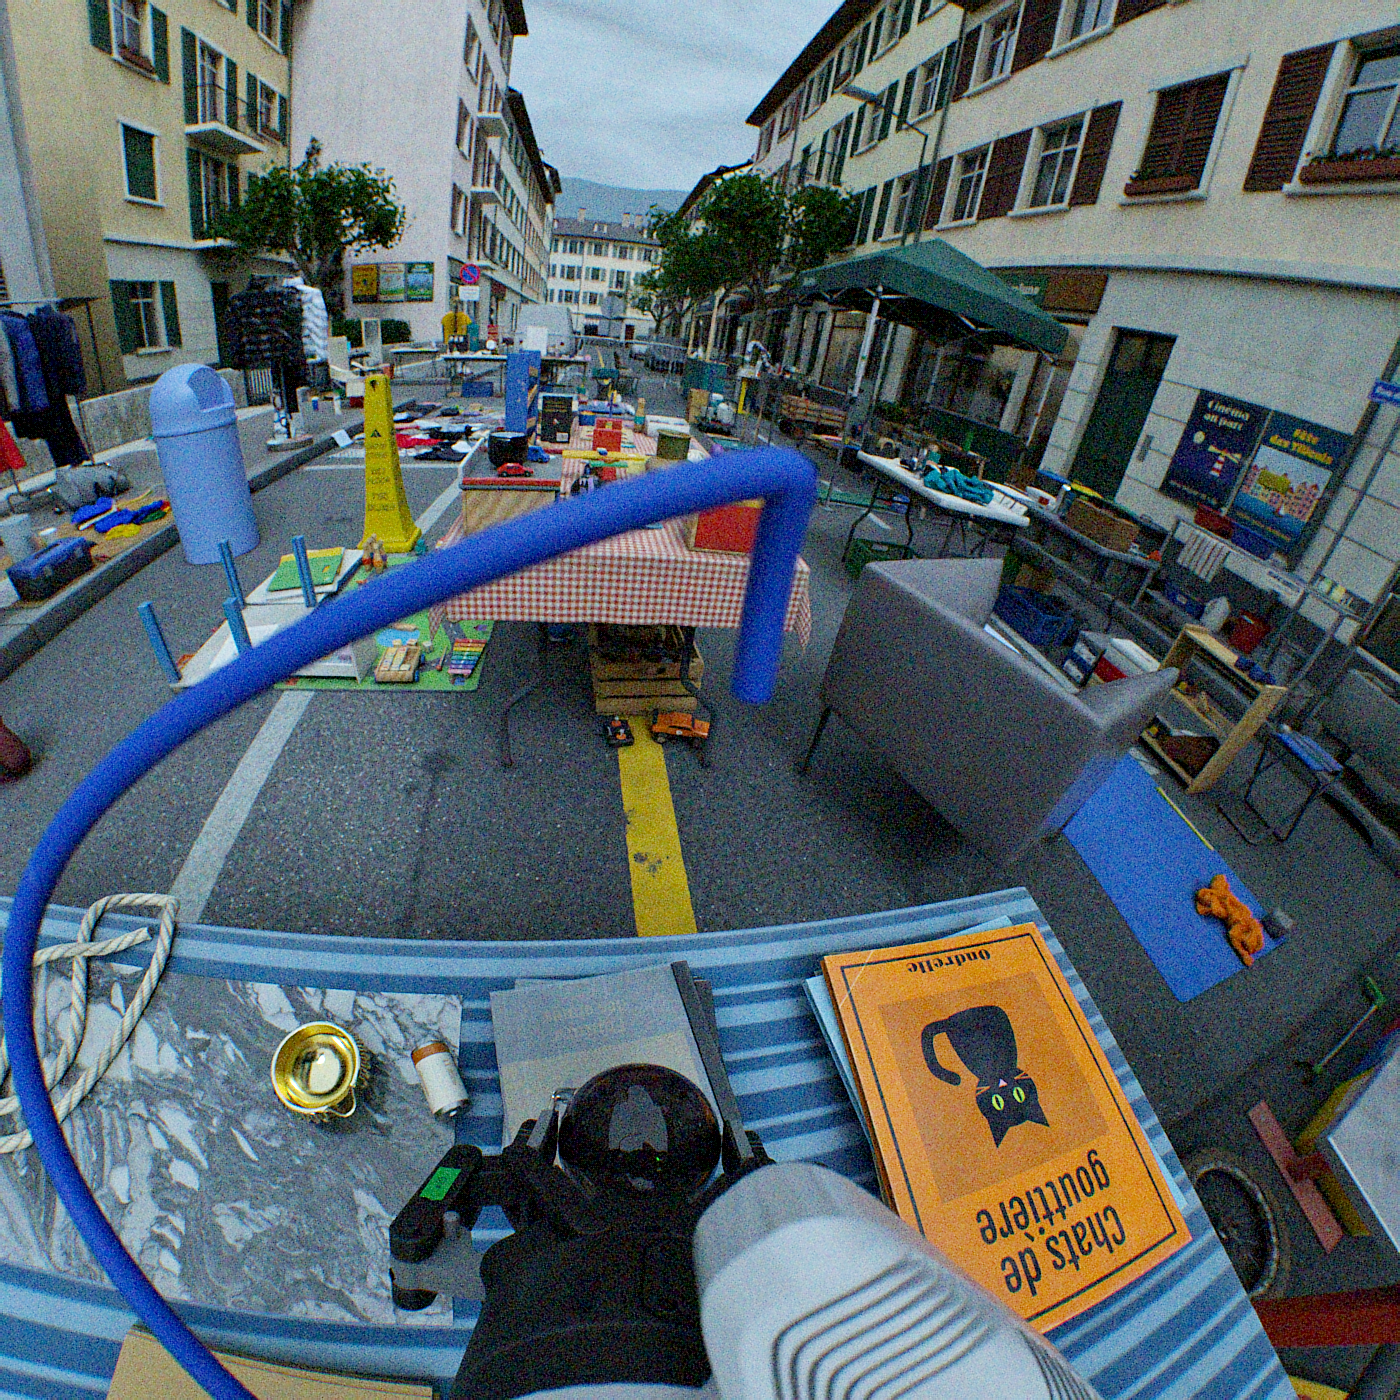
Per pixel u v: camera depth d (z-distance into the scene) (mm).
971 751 1104
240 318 3114
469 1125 278
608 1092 190
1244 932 1296
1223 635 3041
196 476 2039
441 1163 136
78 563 1794
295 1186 218
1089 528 2438
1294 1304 305
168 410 1792
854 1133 306
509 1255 99
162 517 2461
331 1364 149
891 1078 305
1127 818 1742
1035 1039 330
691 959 406
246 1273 170
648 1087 193
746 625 52
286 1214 203
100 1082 216
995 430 4681
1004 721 1020
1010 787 1031
